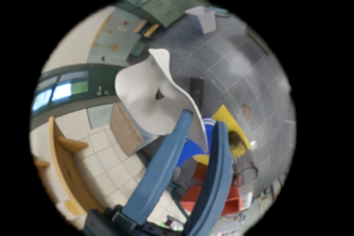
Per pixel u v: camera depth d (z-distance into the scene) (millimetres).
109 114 557
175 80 297
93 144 362
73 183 91
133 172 448
